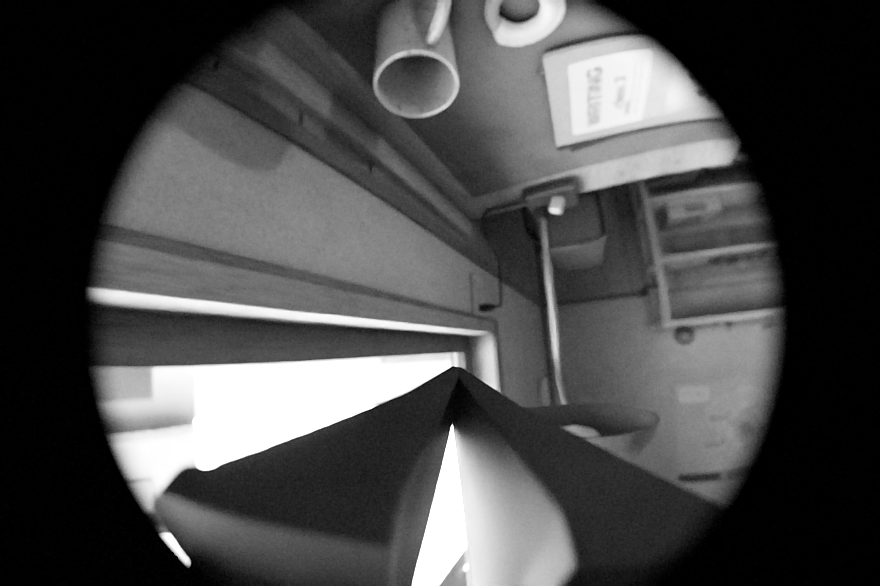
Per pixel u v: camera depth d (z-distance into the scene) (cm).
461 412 8.3
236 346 30.3
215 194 23.3
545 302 179.1
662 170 53.9
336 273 35.2
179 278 19.7
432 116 40.0
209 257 21.8
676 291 147.9
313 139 32.9
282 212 29.3
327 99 33.4
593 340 165.7
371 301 38.7
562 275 175.8
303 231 31.5
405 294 47.9
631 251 159.4
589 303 168.2
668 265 137.1
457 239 68.9
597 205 72.8
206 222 22.5
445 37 23.6
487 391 7.7
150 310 22.4
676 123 38.8
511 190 61.2
